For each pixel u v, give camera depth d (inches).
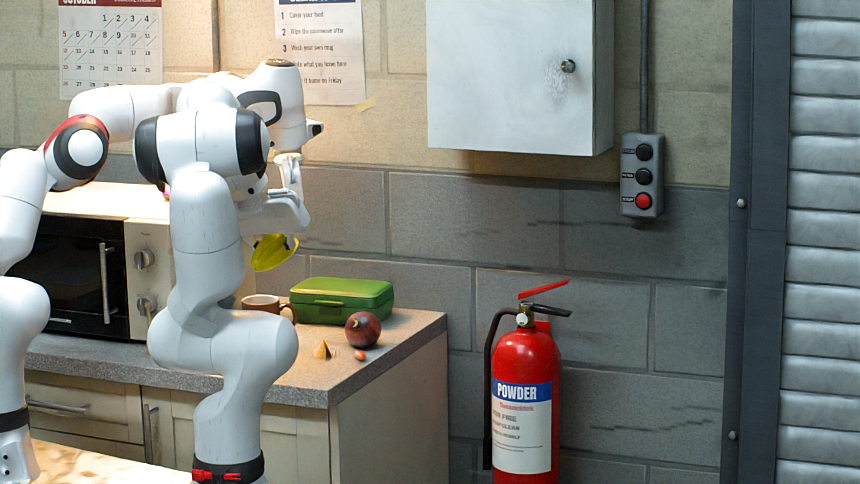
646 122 127.40
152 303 127.17
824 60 119.74
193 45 143.45
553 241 133.92
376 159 138.70
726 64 124.94
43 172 114.45
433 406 137.65
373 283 137.31
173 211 96.53
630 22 127.29
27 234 112.69
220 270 97.62
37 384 131.04
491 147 127.81
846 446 125.14
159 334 101.08
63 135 113.45
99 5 146.32
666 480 134.47
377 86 137.20
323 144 140.40
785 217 122.75
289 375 121.50
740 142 125.54
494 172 134.69
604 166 130.75
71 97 149.51
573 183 132.10
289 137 126.64
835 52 119.02
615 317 133.15
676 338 131.40
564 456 137.72
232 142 97.35
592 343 134.45
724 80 125.28
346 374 121.60
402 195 138.44
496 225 135.61
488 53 126.20
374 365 125.37
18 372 112.38
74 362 126.59
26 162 113.48
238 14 140.97
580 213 132.40
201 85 101.07
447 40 127.32
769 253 123.86
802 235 123.04
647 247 130.73
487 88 126.87
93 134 114.19
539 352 130.29
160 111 119.74
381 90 137.13
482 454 140.77
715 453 132.18
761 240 123.90
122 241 127.92
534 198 133.75
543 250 134.44
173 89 124.36
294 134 126.71
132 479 114.42
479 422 140.19
